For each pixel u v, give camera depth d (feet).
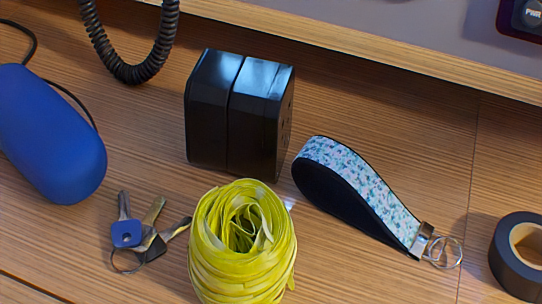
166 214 1.558
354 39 1.742
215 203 1.380
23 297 1.369
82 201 1.578
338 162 1.523
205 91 1.527
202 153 1.616
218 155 1.606
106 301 1.374
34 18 2.168
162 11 1.741
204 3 1.858
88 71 1.958
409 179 1.668
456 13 1.642
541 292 1.368
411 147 1.757
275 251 1.299
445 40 1.674
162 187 1.622
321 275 1.443
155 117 1.813
